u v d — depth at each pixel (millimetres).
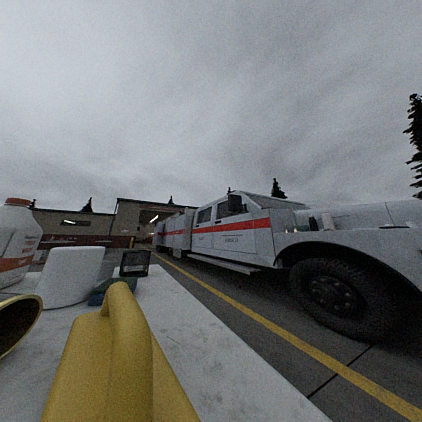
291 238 1511
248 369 133
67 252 267
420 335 1072
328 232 1236
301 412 100
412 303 1625
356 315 1074
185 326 197
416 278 828
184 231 3974
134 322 84
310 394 655
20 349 154
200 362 140
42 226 9233
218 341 169
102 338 122
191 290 1972
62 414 69
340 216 1448
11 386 115
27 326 161
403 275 868
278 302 1618
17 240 343
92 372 91
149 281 405
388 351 913
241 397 109
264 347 937
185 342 166
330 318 1140
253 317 1298
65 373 90
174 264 4002
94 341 119
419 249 822
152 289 341
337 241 1172
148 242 22984
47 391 112
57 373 92
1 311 168
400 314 893
